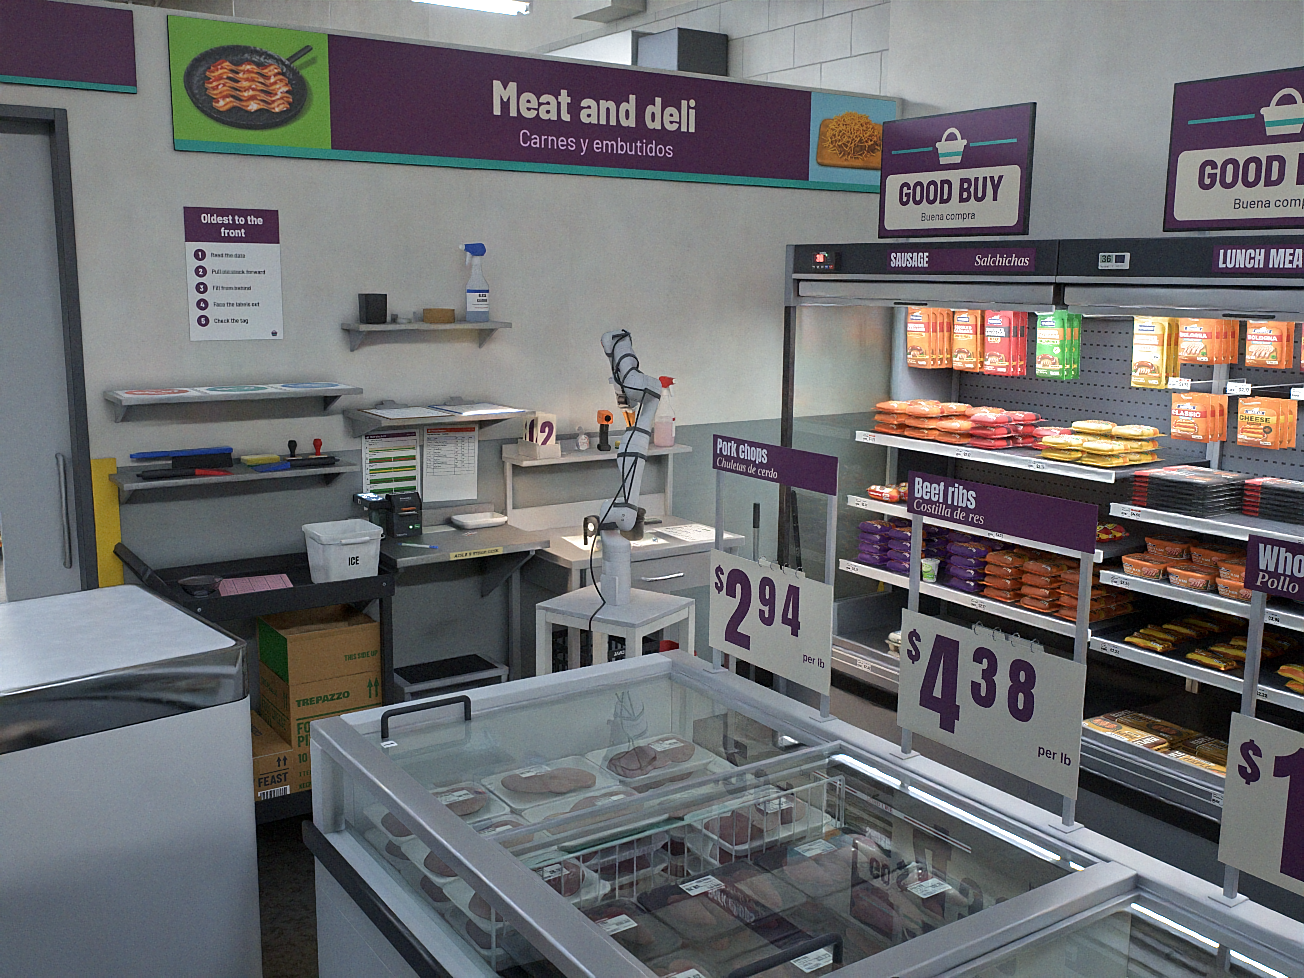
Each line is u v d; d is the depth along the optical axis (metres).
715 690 3.011
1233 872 1.957
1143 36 4.500
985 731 2.356
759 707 2.880
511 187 4.491
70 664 2.632
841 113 5.295
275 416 4.130
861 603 5.100
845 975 1.746
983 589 4.542
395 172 4.238
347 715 2.743
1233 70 4.232
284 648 3.872
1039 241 3.697
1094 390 4.652
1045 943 1.949
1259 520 3.723
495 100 4.392
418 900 2.328
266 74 3.938
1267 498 3.741
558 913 1.907
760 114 5.055
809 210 5.292
